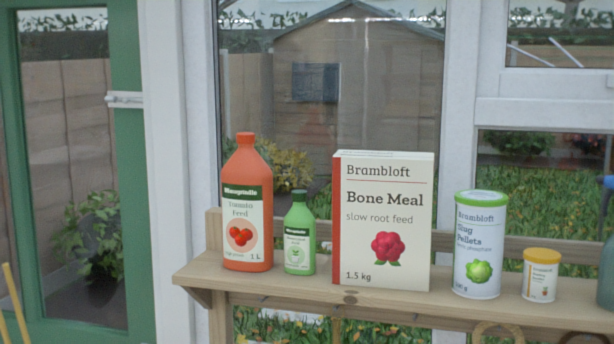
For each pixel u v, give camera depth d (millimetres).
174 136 1312
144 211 1458
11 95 1495
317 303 1196
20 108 1515
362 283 1034
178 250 1367
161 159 1332
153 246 1406
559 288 1028
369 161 988
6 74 1491
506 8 1134
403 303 981
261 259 1090
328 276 1080
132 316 1529
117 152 1445
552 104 1117
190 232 1377
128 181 1453
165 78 1290
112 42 1390
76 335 1592
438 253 1239
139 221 1467
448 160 1189
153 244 1405
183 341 1412
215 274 1090
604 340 1024
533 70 1141
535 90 1138
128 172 1448
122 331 1566
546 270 958
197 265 1135
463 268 985
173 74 1283
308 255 1073
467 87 1152
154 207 1384
